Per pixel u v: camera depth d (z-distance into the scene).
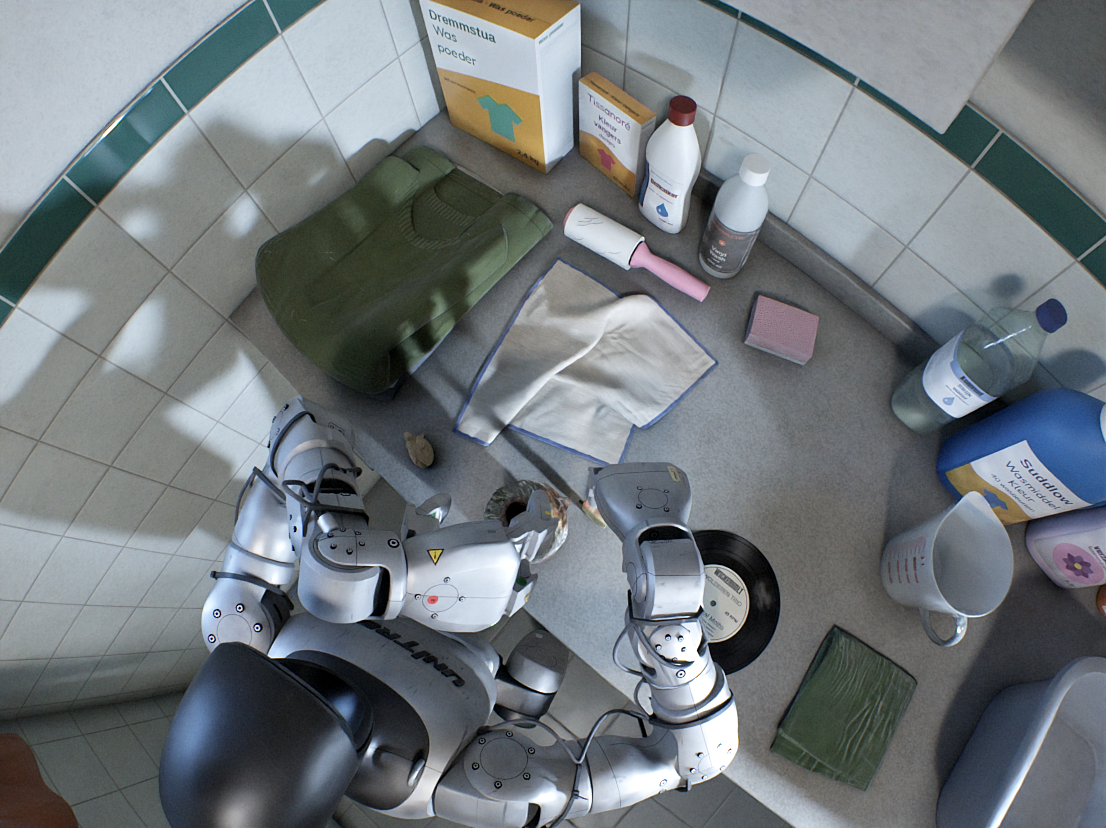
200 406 0.833
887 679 0.599
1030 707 0.495
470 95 0.752
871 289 0.695
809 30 0.201
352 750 0.276
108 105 0.432
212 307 0.736
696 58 0.600
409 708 0.420
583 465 0.697
